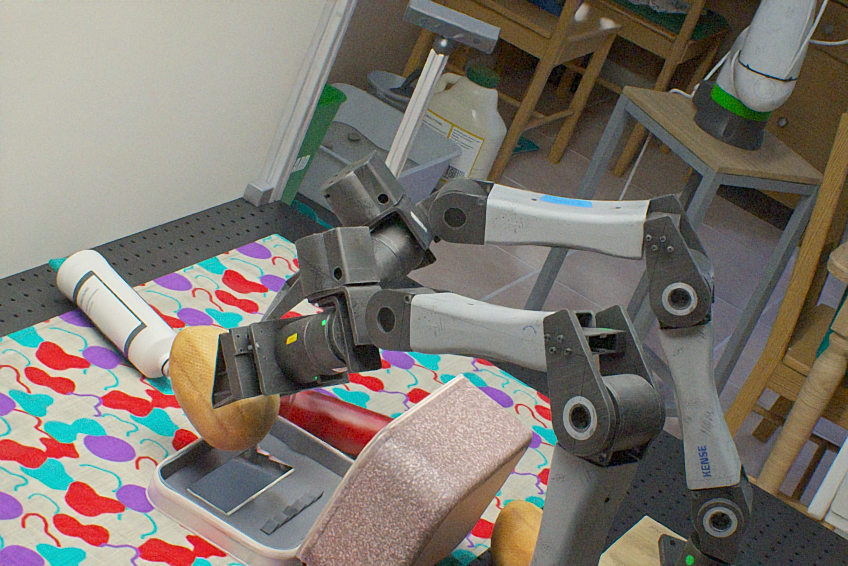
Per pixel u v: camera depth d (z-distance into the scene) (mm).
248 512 2166
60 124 2351
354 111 5553
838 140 4052
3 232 2366
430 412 2090
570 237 2191
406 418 2054
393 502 1999
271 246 2775
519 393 2669
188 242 2692
